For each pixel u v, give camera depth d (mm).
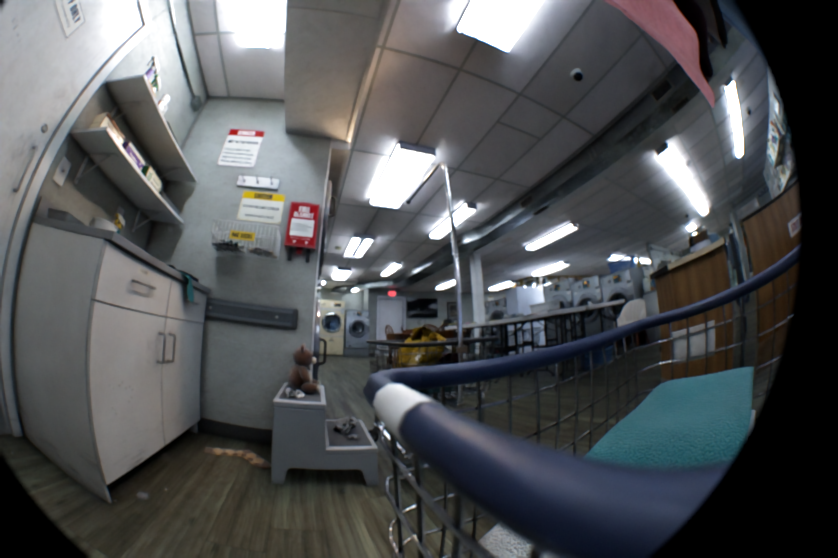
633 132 1614
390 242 5223
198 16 1164
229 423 1103
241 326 1349
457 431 59
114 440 345
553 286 4929
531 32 1269
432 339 1120
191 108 1661
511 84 1745
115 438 354
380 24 1112
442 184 3229
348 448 845
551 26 1172
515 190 3246
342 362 6005
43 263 383
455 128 2311
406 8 1279
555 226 3879
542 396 1810
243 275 1462
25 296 308
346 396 2537
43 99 332
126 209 1096
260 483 685
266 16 1250
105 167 810
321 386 1248
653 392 124
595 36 1093
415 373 200
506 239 4492
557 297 4702
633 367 1628
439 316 9372
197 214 1520
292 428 835
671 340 211
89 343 383
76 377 323
